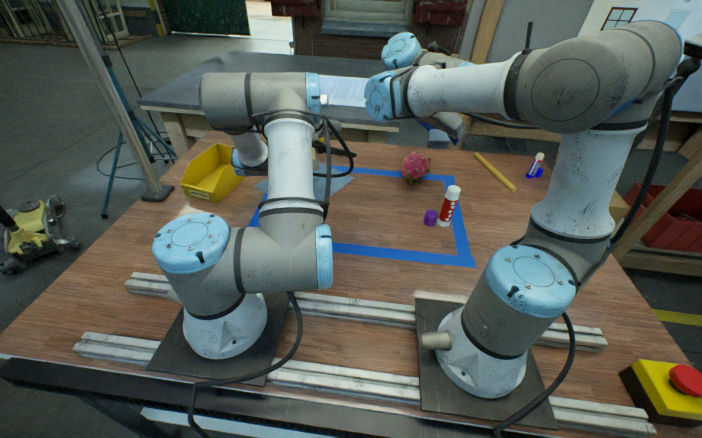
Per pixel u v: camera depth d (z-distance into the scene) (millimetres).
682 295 1492
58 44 4738
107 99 636
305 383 443
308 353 504
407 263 654
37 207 1731
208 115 435
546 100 255
